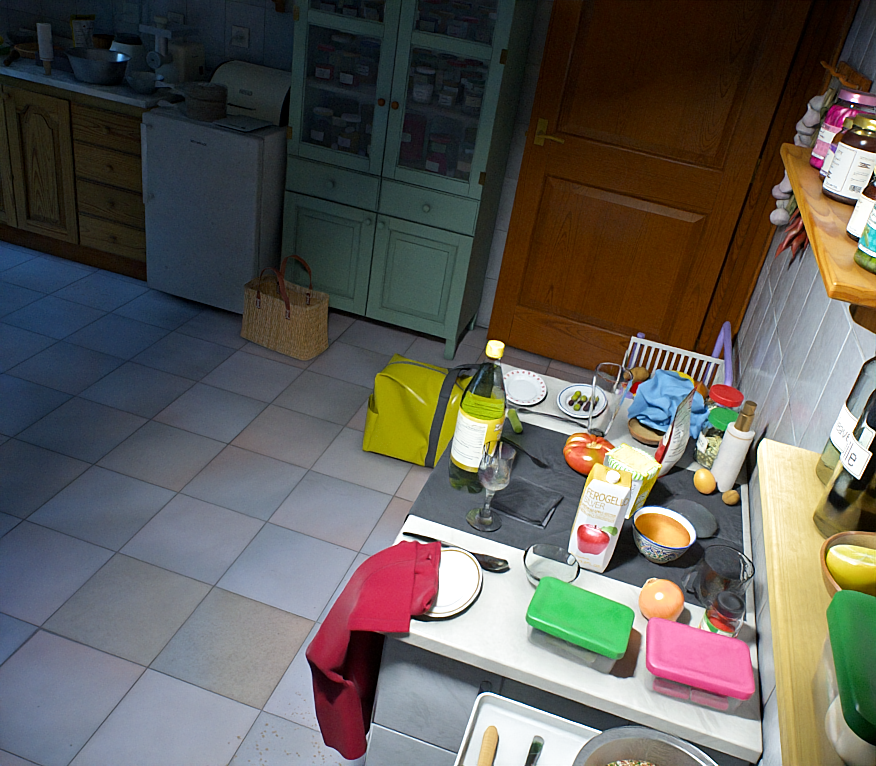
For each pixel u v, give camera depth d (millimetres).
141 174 3643
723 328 2430
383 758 1459
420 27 3137
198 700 2003
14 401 2952
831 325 1481
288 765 1891
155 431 2929
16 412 2897
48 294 3700
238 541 2507
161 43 3584
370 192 3480
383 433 2955
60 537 2404
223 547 2474
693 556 1539
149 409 3042
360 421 3196
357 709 1424
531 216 3653
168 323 3640
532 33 3448
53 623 2134
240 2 3744
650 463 1587
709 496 1722
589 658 1260
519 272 3785
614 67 3280
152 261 3744
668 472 1776
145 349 3416
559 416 1897
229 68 3628
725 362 2169
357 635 1390
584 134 3435
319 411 3211
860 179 1224
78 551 2368
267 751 1914
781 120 3195
